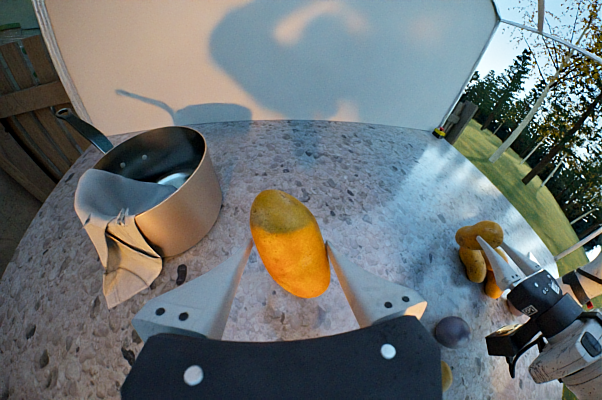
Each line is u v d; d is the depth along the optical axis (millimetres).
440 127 1048
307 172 399
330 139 551
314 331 165
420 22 469
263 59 372
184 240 154
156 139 178
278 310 172
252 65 368
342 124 676
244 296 168
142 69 186
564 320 56
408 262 297
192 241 168
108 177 96
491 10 489
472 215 500
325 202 349
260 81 416
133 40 131
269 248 109
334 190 384
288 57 404
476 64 786
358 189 413
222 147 357
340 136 590
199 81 310
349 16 378
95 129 83
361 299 75
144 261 111
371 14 394
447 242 368
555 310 70
